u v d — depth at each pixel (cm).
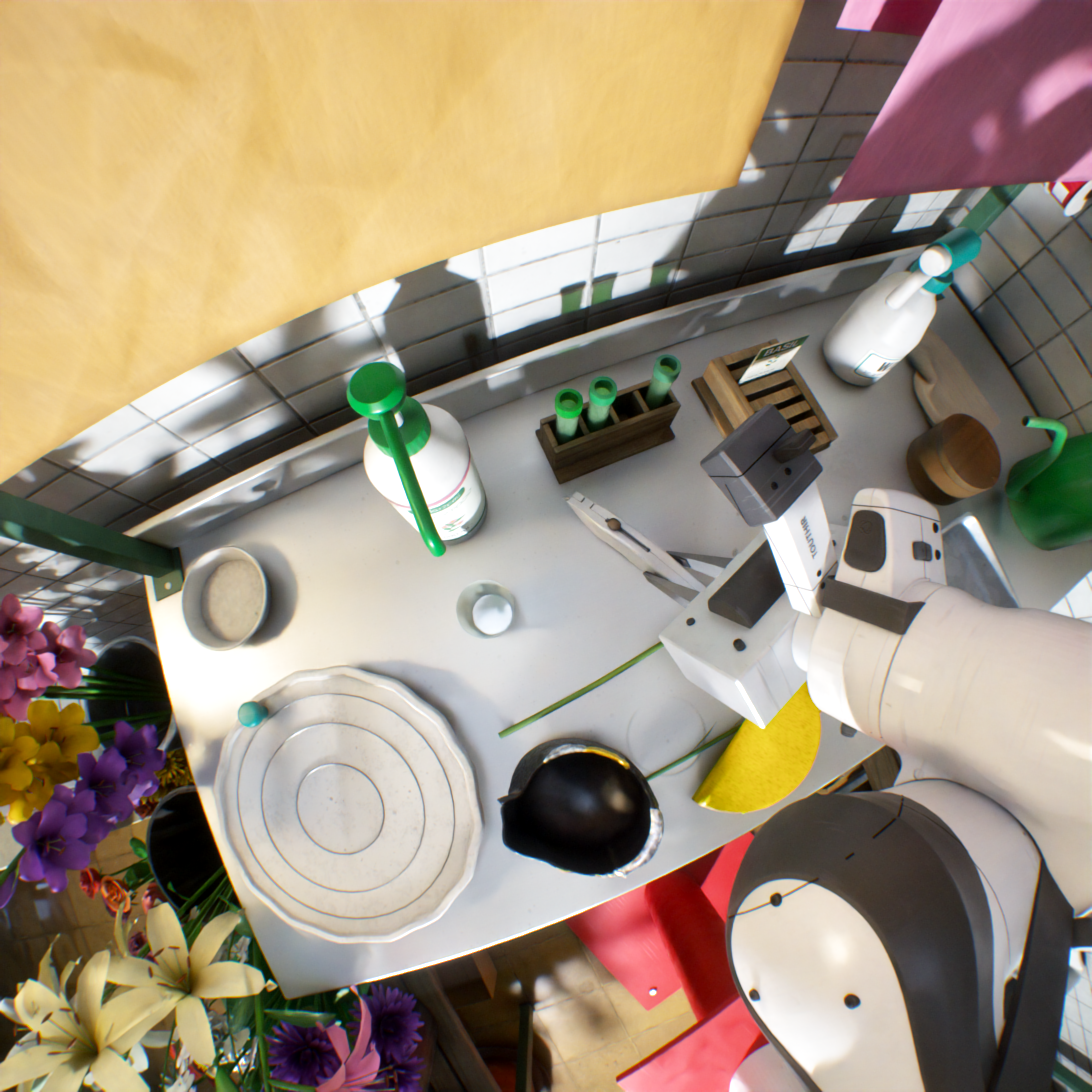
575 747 33.9
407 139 9.0
